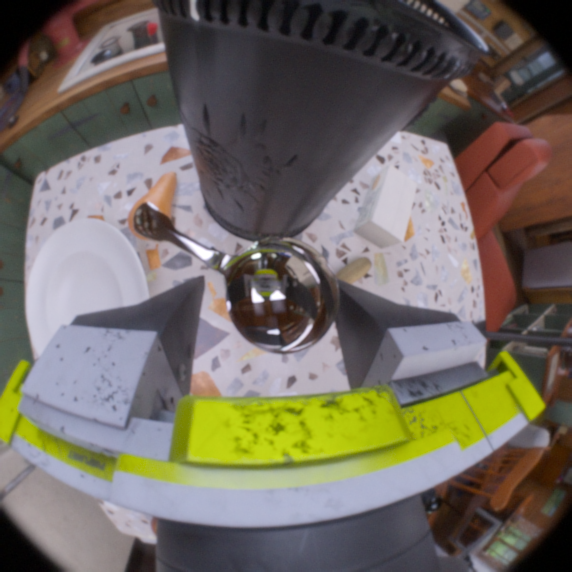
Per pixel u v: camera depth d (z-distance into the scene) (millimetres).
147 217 103
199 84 86
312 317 117
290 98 85
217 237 350
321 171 157
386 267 403
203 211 347
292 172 156
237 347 349
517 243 1779
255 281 124
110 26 261
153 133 332
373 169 409
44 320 250
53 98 253
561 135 589
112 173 316
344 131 109
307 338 113
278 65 65
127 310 67
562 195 843
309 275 117
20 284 451
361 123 102
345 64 61
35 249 276
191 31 51
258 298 126
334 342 378
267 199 205
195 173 346
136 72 321
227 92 86
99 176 310
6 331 352
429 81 66
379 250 401
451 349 57
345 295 96
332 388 374
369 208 357
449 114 613
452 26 58
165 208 290
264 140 121
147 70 331
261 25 135
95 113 392
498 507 340
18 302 433
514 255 1745
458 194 459
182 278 338
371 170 408
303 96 82
